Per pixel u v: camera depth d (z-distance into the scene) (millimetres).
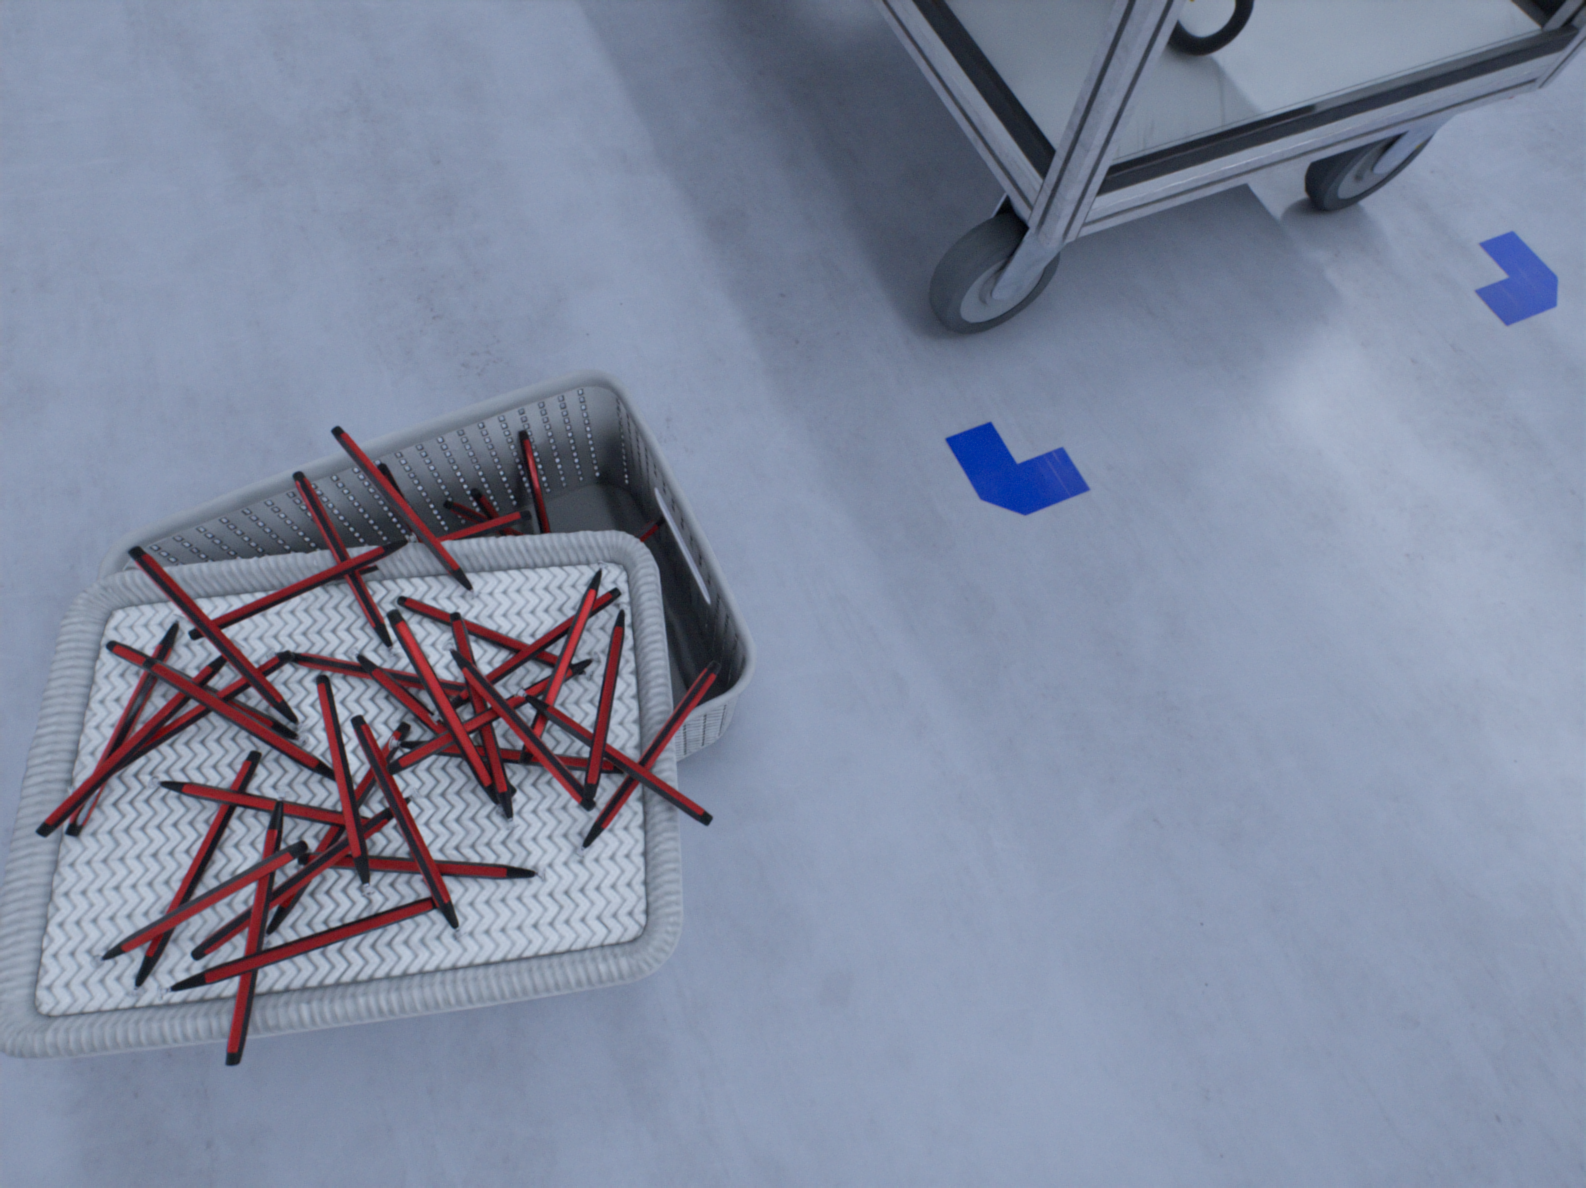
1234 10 701
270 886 477
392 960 491
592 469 759
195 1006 475
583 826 525
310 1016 467
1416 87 725
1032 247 762
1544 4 788
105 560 578
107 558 579
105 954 477
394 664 557
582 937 501
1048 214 685
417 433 631
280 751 517
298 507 637
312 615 567
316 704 545
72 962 483
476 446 670
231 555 644
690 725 598
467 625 561
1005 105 686
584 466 751
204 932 492
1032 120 677
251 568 563
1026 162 687
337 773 501
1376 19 775
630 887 513
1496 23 781
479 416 643
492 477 710
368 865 481
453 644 534
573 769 529
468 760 503
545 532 706
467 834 520
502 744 541
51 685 527
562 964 485
